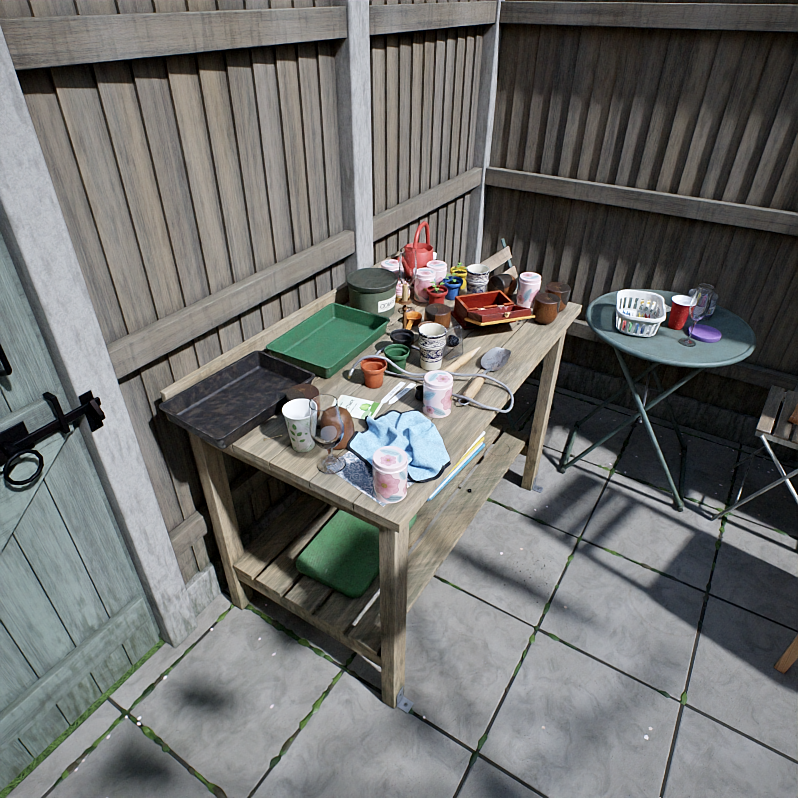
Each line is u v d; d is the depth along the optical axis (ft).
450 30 7.122
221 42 4.319
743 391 8.530
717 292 8.036
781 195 7.107
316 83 5.500
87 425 4.368
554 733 5.424
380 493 4.010
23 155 3.397
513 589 6.721
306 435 4.385
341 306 6.197
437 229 8.501
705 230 7.757
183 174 4.580
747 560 7.069
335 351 5.719
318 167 5.887
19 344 3.833
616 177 8.009
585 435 9.035
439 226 8.507
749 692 5.745
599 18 7.115
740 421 8.691
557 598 6.626
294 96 5.308
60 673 4.916
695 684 5.812
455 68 7.500
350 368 5.482
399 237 7.636
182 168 4.555
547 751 5.296
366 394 5.132
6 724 4.611
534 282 6.356
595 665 5.970
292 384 5.242
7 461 3.771
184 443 5.519
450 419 4.837
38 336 3.993
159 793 5.019
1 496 3.983
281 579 5.884
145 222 4.409
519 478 8.243
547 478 8.243
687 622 6.377
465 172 8.599
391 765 5.200
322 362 5.551
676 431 8.581
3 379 3.816
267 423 4.789
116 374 4.457
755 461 8.550
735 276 7.832
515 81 8.107
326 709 5.604
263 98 4.992
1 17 3.242
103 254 4.220
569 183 8.267
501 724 5.491
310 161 5.737
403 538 4.308
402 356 5.248
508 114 8.401
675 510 7.746
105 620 5.269
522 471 8.362
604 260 8.670
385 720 5.521
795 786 5.069
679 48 6.946
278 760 5.220
